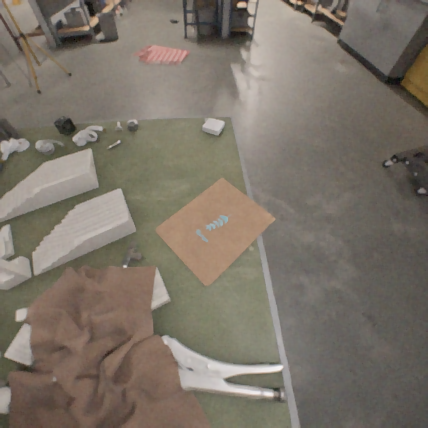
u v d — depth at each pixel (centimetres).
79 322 29.5
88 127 51.8
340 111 204.3
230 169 47.8
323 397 81.9
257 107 204.7
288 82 237.1
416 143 178.7
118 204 38.9
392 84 246.1
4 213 39.3
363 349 91.6
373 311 101.0
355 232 126.8
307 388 83.9
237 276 34.3
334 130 185.6
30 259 35.4
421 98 217.7
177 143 52.9
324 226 129.2
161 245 37.3
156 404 24.6
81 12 301.9
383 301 103.6
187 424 23.6
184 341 29.0
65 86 233.0
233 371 25.7
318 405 80.4
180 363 26.5
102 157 50.0
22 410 22.0
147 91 222.2
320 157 164.7
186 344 28.7
